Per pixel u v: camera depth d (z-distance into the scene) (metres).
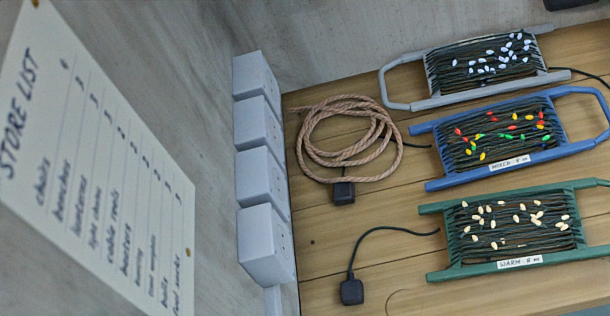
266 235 0.807
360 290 1.015
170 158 0.653
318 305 1.039
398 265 1.047
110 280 0.489
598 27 1.191
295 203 1.127
